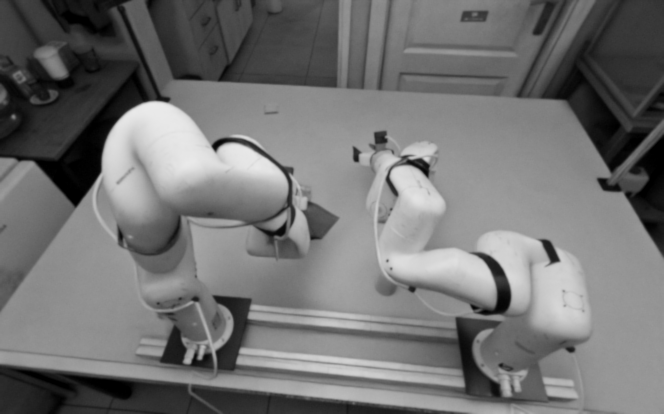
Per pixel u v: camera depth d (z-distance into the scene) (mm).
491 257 597
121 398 1409
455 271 563
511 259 587
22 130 1412
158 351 818
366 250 1048
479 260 583
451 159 1311
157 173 384
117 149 431
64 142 1364
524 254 604
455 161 1304
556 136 1401
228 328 837
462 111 1510
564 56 1611
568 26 1509
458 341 858
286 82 3032
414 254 622
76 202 2071
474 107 1530
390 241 622
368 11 1538
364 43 1650
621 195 1195
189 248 663
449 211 1147
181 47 2427
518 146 1361
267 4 3939
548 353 633
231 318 853
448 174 1259
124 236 492
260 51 3396
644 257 1035
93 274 993
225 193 416
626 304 939
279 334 884
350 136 1398
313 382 818
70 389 1465
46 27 1709
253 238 724
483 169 1277
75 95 1576
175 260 553
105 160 433
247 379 819
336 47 3454
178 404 1431
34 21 1690
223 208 433
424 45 1695
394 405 787
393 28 1637
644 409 779
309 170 1271
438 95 1590
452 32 1633
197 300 637
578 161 1306
